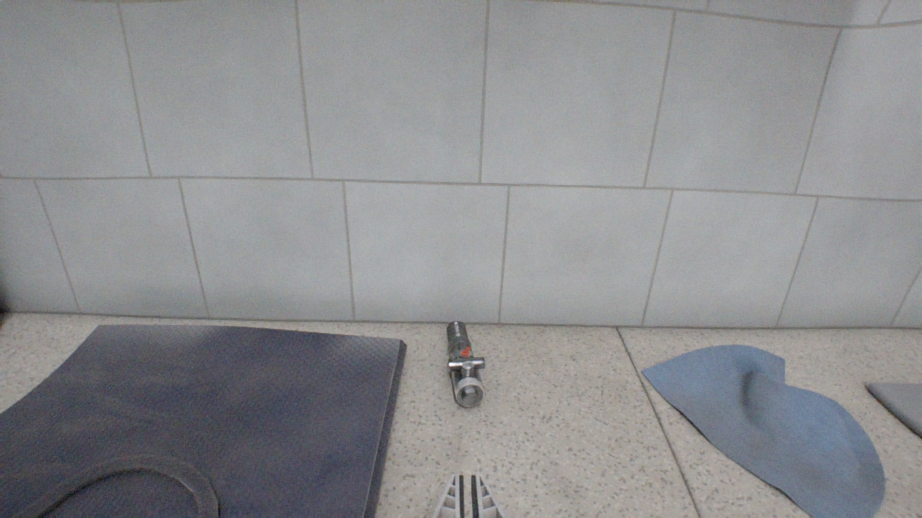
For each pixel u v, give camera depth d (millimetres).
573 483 369
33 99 425
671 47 417
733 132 450
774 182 471
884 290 529
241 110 435
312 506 325
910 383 456
